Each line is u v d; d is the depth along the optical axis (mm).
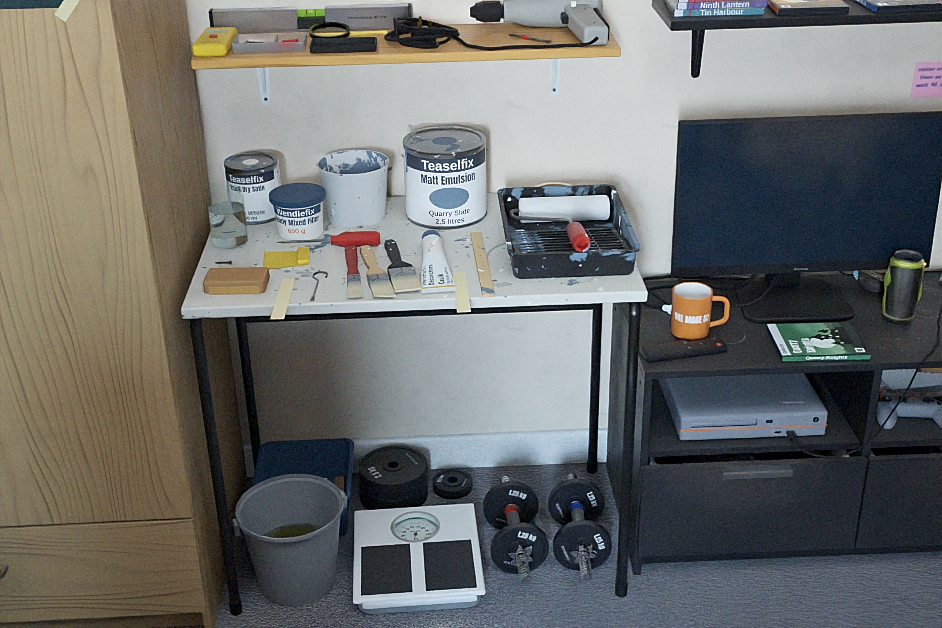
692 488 2384
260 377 2742
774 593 2448
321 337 2701
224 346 2609
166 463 2155
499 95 2458
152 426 2118
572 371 2774
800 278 2598
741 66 2454
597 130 2504
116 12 1804
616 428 2667
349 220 2368
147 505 2196
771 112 2504
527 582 2412
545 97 2465
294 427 2809
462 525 2587
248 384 2679
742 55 2444
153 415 2107
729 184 2359
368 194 2345
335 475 2824
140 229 1942
